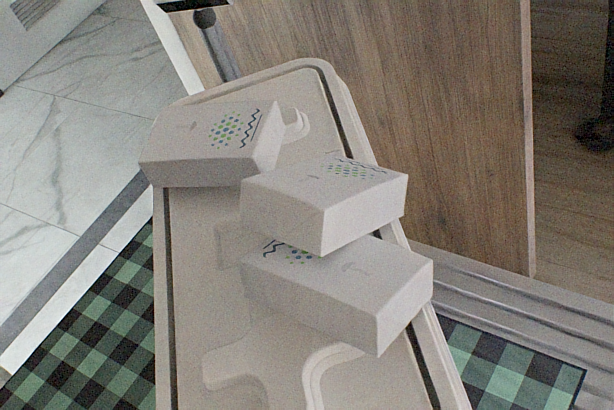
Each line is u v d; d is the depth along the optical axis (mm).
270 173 413
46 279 2249
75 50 3290
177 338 436
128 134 2686
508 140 1369
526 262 1663
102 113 2842
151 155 507
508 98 1282
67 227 2401
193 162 493
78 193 2516
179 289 465
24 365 988
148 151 511
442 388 365
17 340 2098
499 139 1382
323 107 557
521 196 1481
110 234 2313
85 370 951
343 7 1347
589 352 771
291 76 599
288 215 383
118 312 1008
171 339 444
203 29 758
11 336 2117
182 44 1867
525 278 858
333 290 367
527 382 766
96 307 1027
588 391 753
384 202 425
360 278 373
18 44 3197
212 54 788
